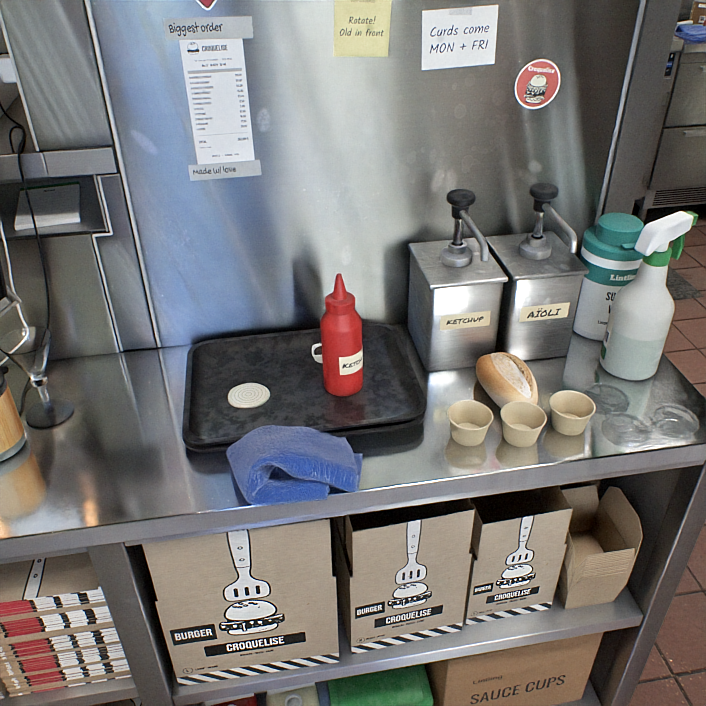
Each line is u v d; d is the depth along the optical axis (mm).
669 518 1094
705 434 970
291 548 959
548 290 1041
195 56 910
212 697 1112
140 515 858
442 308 1025
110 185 982
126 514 859
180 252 1064
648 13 986
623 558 1131
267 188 1030
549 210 998
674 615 1765
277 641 1078
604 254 1070
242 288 1118
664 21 996
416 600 1103
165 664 1070
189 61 913
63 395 1050
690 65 3131
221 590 986
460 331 1055
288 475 887
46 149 940
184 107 945
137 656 1010
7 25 849
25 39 861
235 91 944
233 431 960
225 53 915
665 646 1696
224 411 997
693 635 1720
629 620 1203
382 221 1094
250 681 1111
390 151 1031
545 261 1051
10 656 994
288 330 1179
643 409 1014
